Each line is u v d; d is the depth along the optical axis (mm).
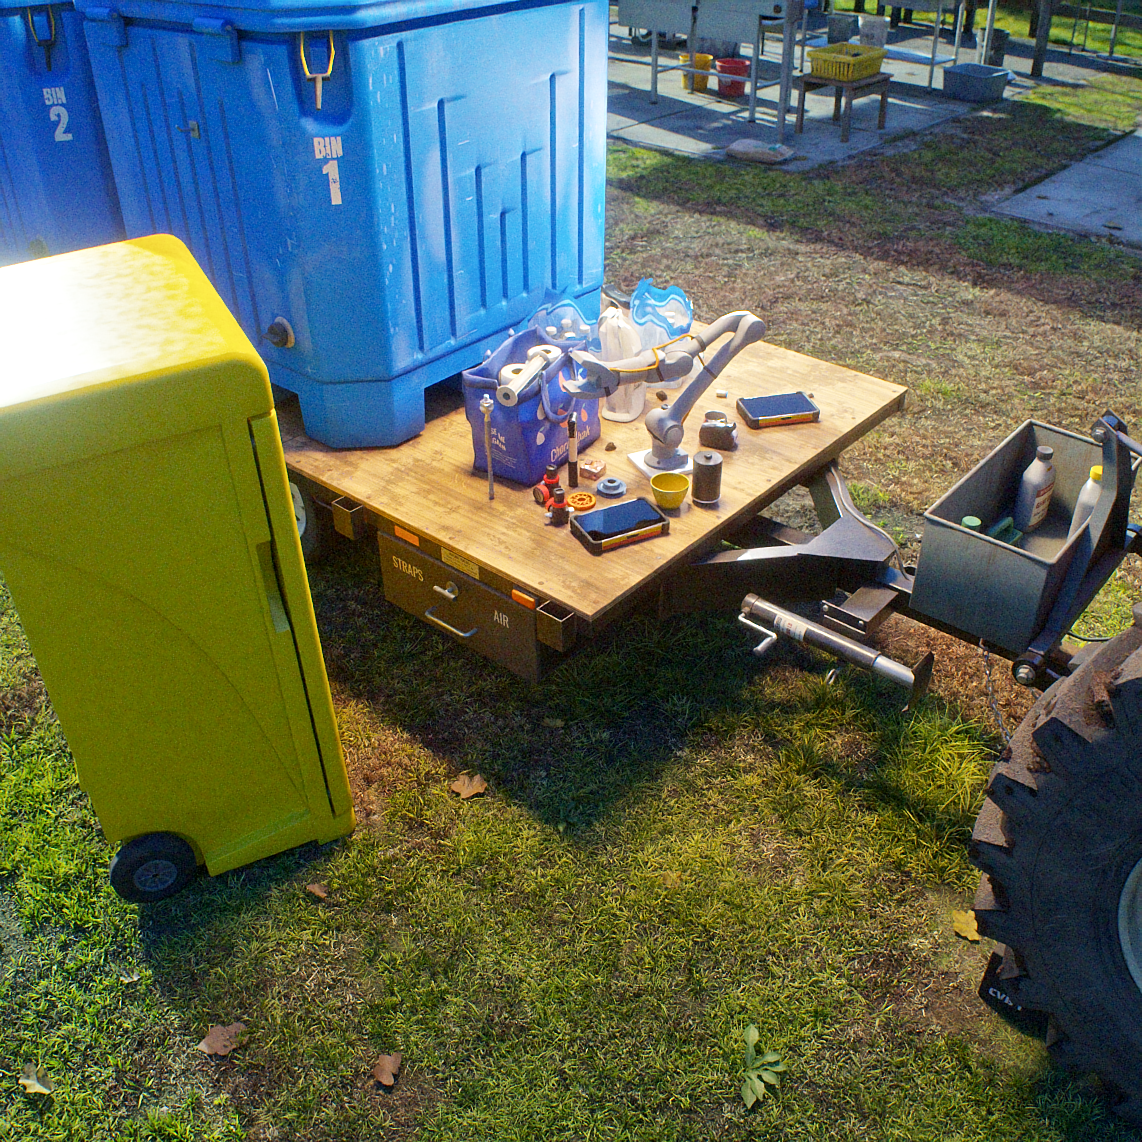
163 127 3033
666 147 8052
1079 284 5915
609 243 6401
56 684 2261
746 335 3008
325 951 2537
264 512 2246
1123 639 1896
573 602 2650
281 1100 2229
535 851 2777
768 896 2669
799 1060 2304
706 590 2975
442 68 2806
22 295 2339
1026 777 1968
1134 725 1762
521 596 2745
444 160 2947
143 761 2460
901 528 3973
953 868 2708
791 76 8967
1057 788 1919
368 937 2564
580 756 3049
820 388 3562
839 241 6422
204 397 2063
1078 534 2414
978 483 2692
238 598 2339
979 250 6359
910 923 2601
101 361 2041
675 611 3001
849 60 7997
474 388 2987
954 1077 2266
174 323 2172
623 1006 2422
